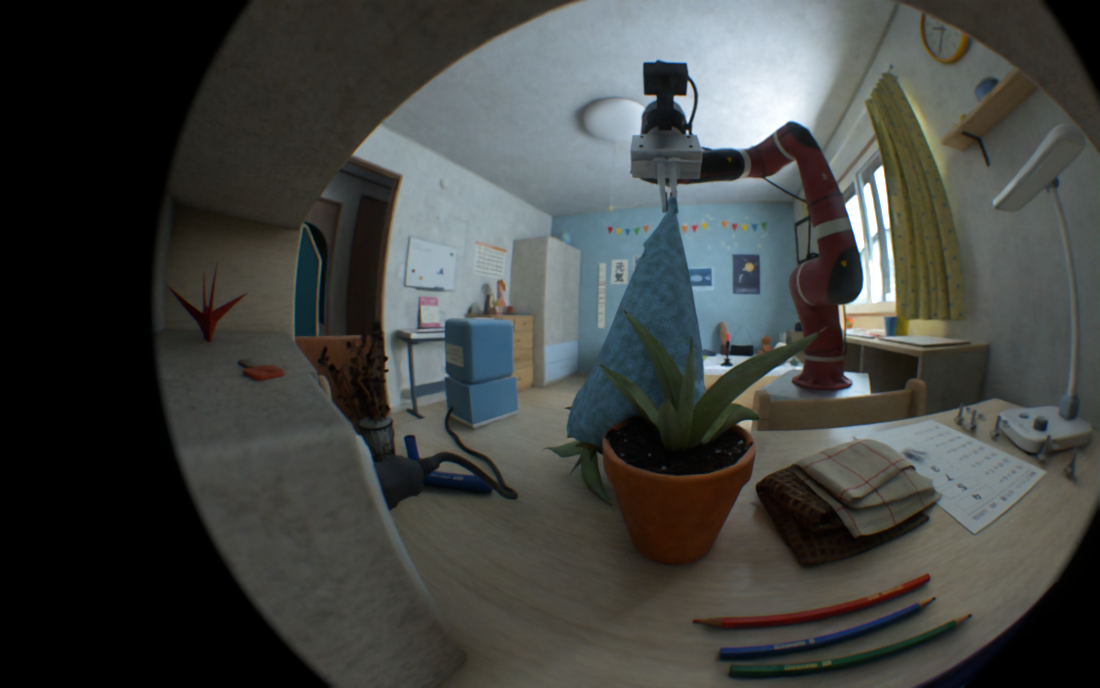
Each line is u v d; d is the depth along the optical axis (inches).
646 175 16.08
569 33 41.57
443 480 7.46
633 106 67.04
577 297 154.57
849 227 21.88
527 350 118.29
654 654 2.66
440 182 83.20
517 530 6.47
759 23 36.55
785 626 2.88
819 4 27.10
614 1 34.07
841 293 22.92
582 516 7.78
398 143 61.32
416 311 77.49
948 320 27.65
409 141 65.53
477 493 7.90
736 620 3.29
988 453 5.16
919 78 23.67
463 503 7.06
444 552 4.50
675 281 10.52
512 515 7.17
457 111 60.34
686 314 9.94
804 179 23.78
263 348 2.51
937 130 24.61
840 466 7.52
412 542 4.29
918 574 2.49
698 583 4.85
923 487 5.30
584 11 36.01
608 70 54.57
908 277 35.98
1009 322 15.06
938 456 7.26
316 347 8.14
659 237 11.58
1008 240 14.66
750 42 42.43
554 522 7.24
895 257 39.73
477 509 6.98
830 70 44.13
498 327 15.94
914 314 35.89
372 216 88.06
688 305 10.21
